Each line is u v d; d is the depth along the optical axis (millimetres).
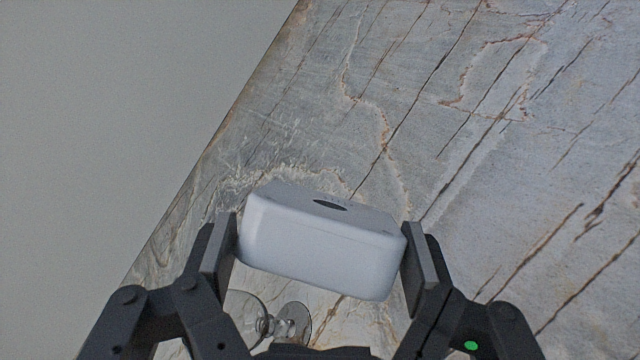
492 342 133
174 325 134
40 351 941
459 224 441
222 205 780
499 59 478
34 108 703
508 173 424
